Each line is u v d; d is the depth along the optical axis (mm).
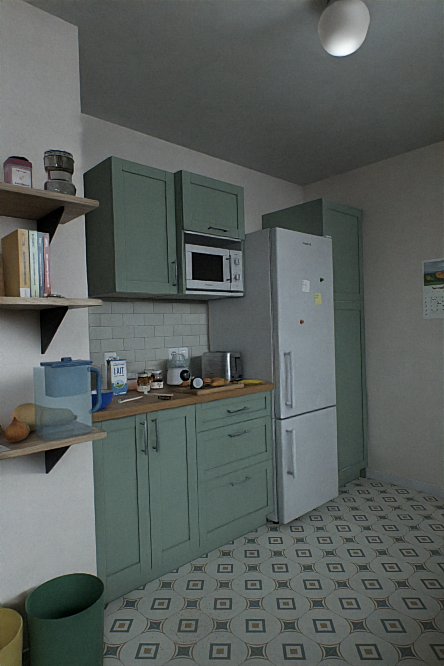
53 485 1663
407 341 3177
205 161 3061
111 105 2362
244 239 2740
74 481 1720
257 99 2345
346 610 1854
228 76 2122
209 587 2048
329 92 2295
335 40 1574
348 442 3239
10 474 1558
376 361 3364
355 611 1846
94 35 1799
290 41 1874
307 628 1751
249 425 2497
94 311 2470
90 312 2454
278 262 2565
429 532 2518
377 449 3382
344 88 2261
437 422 3038
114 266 2199
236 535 2508
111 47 1879
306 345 2746
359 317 3364
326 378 2895
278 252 2565
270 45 1897
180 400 2121
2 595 1536
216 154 3072
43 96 1650
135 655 1634
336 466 2968
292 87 2237
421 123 2686
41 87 1645
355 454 3306
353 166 3386
